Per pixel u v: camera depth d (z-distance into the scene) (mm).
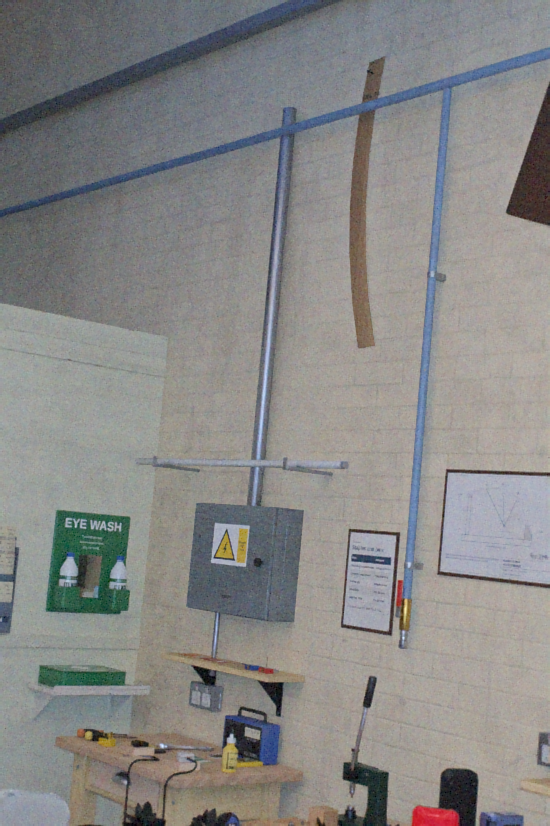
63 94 6065
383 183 4356
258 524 4427
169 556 5029
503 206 3925
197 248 5157
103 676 4791
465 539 3858
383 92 4416
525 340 3789
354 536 4230
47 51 6378
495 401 3847
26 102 6483
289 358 4619
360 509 4234
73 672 4713
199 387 5022
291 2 4785
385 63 4428
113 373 5065
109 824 5019
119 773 4267
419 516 4025
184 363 5122
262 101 4947
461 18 4172
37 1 6531
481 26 4098
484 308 3929
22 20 6635
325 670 4263
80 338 4974
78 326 4969
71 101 6016
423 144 4231
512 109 3949
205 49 5220
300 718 4326
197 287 5121
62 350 4924
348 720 4150
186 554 4944
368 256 4366
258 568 4396
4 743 4745
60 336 4919
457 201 4077
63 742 4474
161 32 5579
